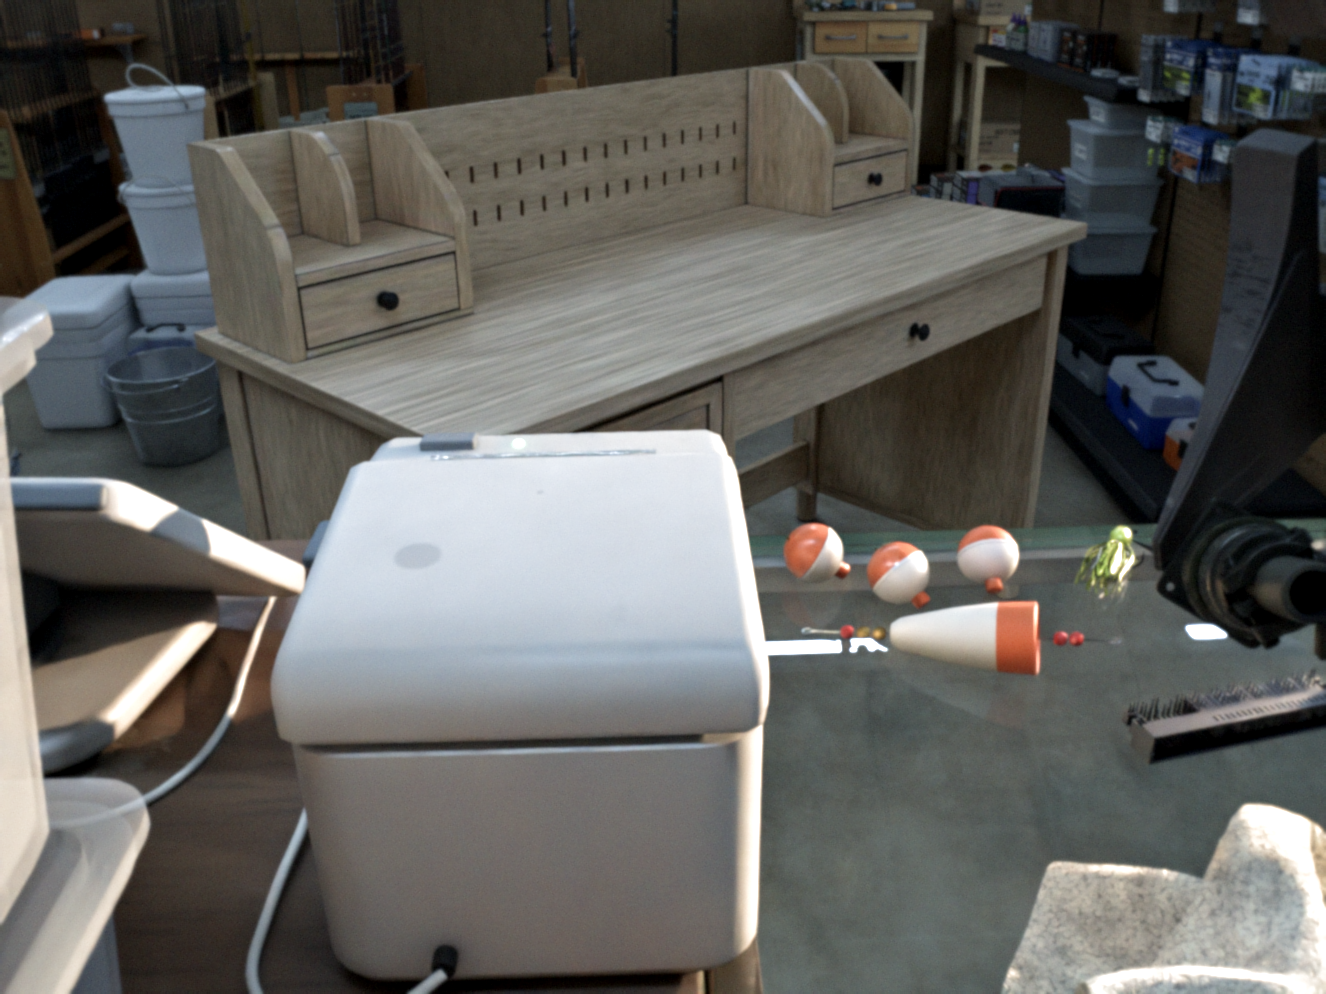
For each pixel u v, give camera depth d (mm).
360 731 340
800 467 2641
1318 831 404
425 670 337
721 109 2144
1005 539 614
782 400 1628
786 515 2754
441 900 368
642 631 347
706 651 341
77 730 487
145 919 417
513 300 1694
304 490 1557
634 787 351
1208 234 3024
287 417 1524
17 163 4008
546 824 356
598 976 393
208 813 469
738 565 377
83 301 3228
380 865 361
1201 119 3033
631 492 416
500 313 1637
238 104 4543
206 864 442
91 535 434
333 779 347
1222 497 342
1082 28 3598
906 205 2243
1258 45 2732
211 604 582
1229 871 356
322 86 6010
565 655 340
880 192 2254
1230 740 499
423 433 1246
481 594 364
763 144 2194
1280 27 325
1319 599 267
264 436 1593
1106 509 2757
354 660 338
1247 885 352
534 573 374
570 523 399
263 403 1563
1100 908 386
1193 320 3126
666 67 6029
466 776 347
